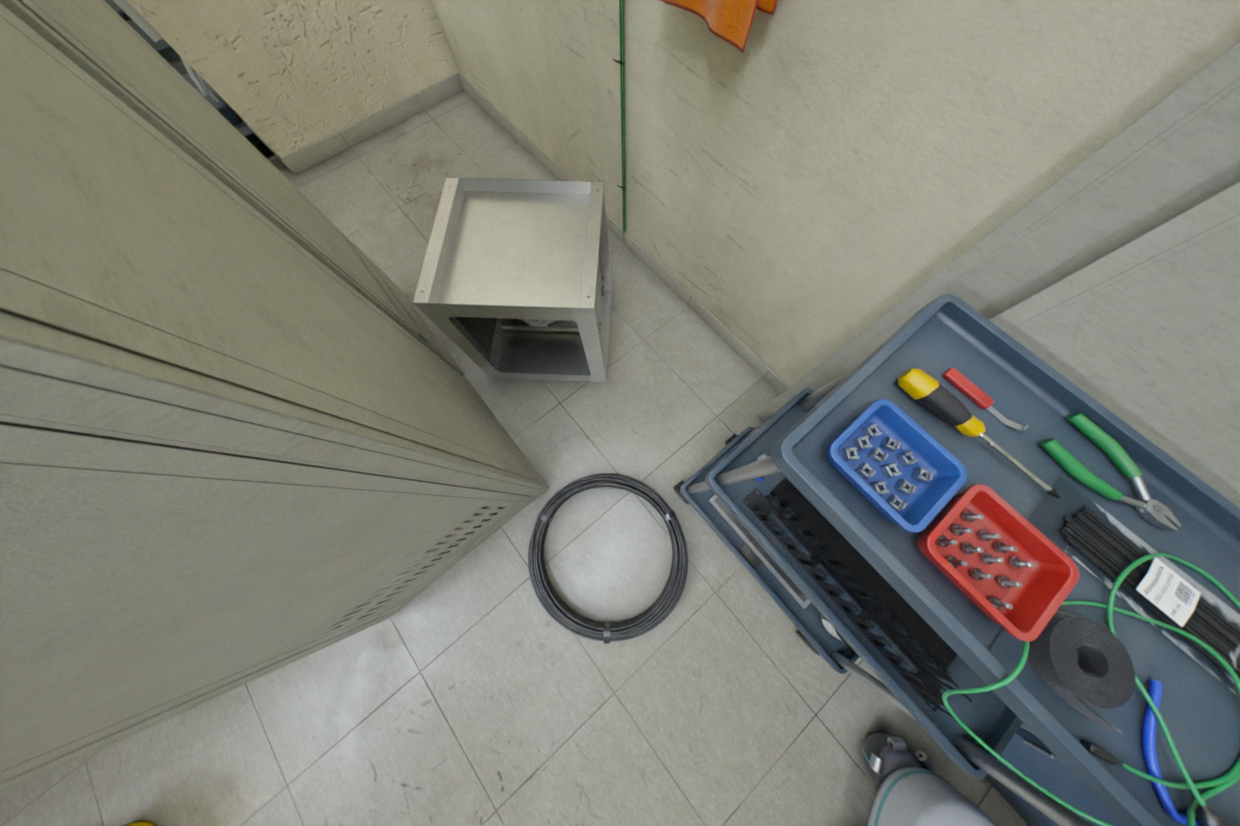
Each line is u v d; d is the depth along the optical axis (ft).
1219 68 0.965
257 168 2.328
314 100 4.796
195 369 0.699
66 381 0.543
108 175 0.892
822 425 1.218
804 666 3.277
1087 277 1.269
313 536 1.361
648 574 3.524
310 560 1.490
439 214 2.942
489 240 3.012
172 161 1.275
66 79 1.037
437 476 1.684
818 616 2.942
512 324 4.133
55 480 0.637
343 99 4.973
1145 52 1.150
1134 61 1.174
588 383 4.172
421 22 4.905
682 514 3.704
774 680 3.243
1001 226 1.492
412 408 1.672
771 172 2.454
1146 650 1.007
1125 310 1.246
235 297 1.008
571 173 4.757
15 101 0.786
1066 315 1.369
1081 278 1.282
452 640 3.350
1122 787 0.856
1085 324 1.343
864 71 1.729
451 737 3.117
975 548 1.042
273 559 1.299
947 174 1.728
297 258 1.743
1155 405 1.326
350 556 1.726
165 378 0.636
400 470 1.412
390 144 5.425
